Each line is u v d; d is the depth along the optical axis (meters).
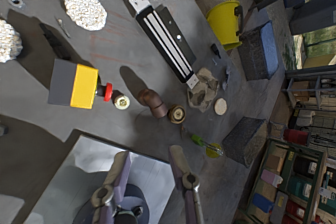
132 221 0.249
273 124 3.050
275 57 1.893
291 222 3.293
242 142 1.751
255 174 2.758
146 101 0.271
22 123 0.209
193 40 0.390
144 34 0.305
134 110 0.310
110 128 0.284
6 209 0.208
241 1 1.853
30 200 0.223
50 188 0.226
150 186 0.341
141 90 0.308
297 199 3.702
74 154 0.240
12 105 0.201
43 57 0.214
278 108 3.127
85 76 0.187
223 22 1.197
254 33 1.637
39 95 0.216
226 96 0.513
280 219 3.387
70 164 0.238
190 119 0.416
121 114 0.294
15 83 0.200
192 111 0.417
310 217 1.808
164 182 0.365
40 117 0.220
